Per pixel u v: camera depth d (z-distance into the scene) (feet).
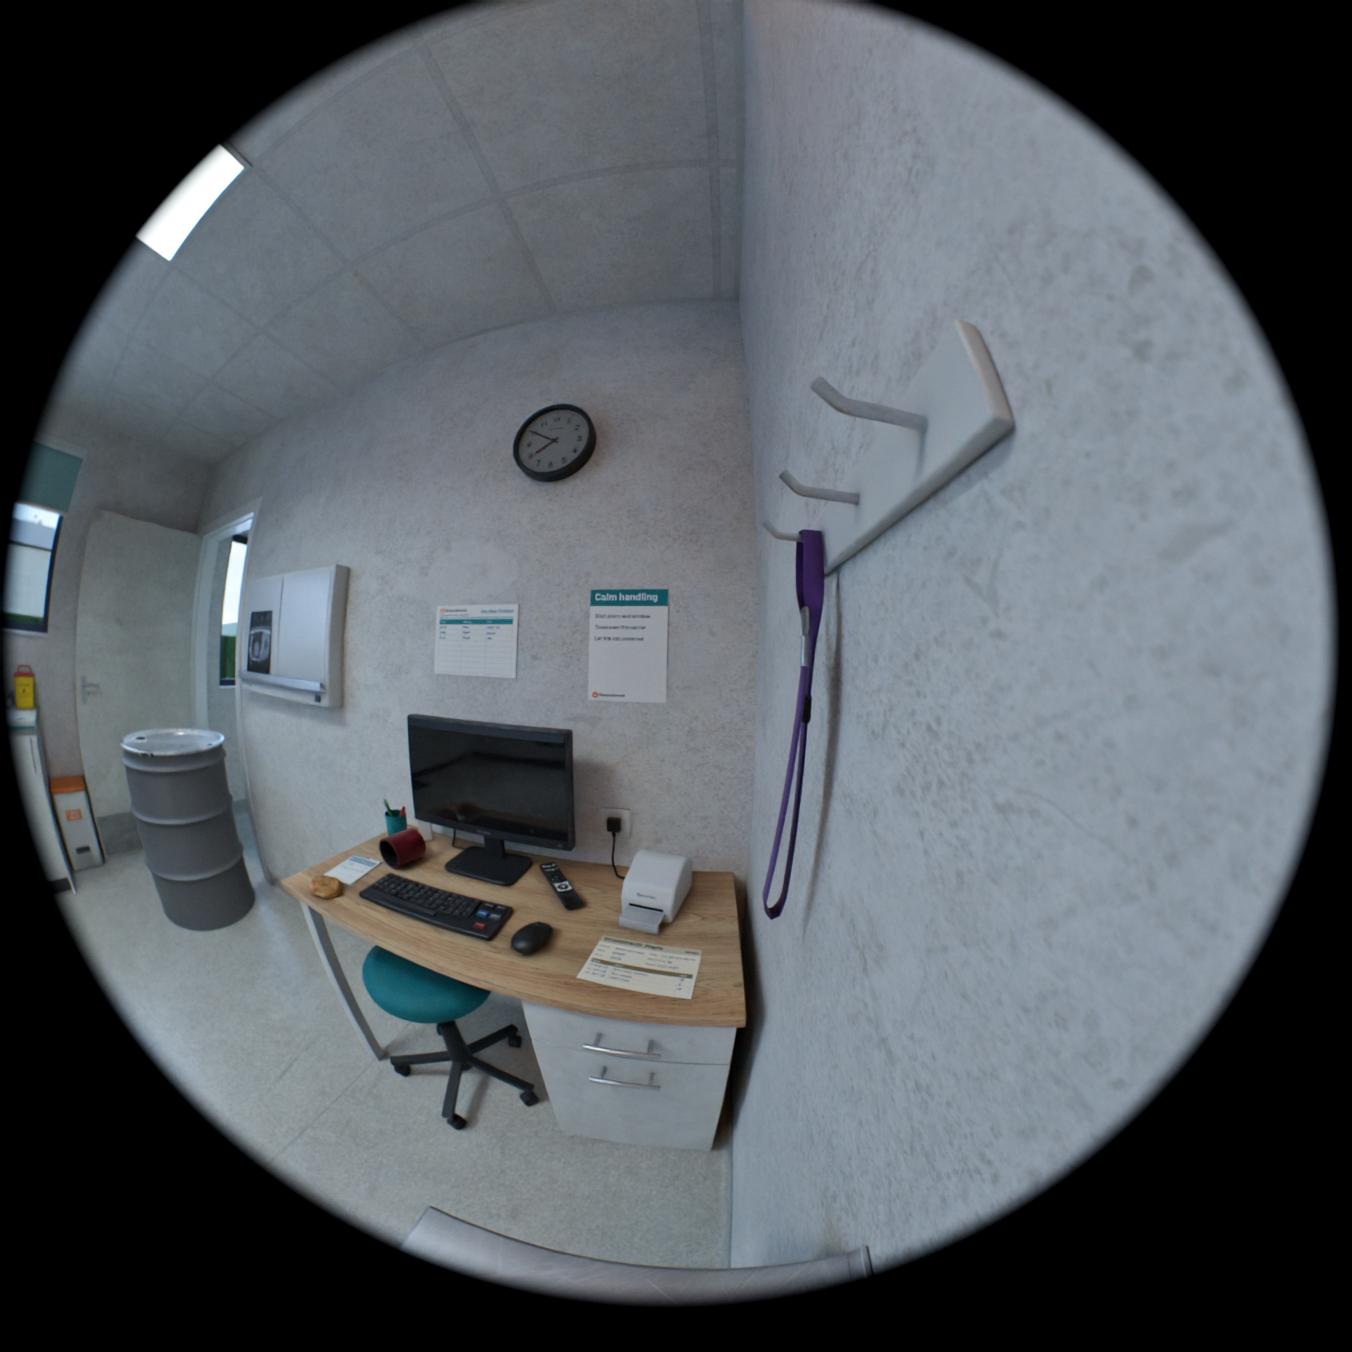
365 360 3.794
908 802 0.683
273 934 2.826
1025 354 0.289
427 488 3.818
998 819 0.401
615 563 3.545
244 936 2.414
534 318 3.801
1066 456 0.276
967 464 0.487
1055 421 0.278
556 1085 1.585
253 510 4.272
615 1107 1.533
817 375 1.240
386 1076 1.622
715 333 3.612
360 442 4.019
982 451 0.431
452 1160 0.927
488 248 2.576
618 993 1.698
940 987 0.399
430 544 3.761
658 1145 1.459
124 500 2.361
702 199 2.204
